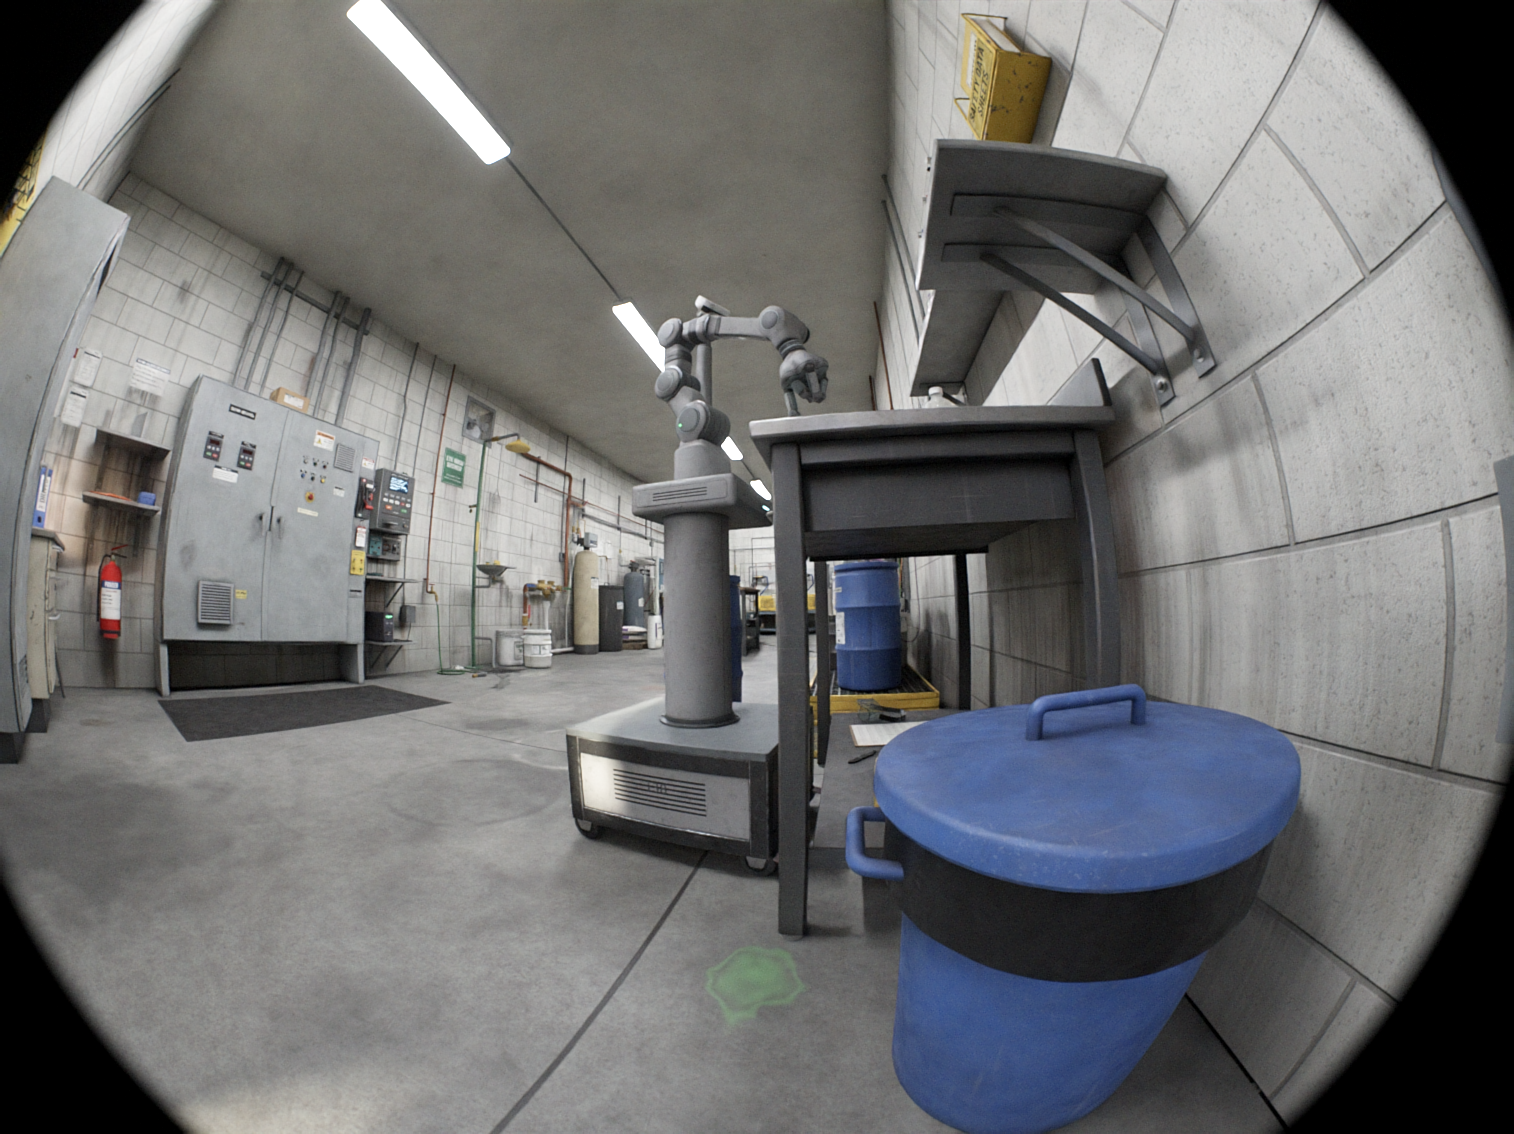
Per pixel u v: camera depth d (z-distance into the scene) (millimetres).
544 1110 217
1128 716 348
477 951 488
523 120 1531
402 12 684
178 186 778
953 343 1247
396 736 1569
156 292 987
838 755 1074
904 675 2605
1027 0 318
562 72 1295
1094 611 568
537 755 1590
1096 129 383
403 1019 290
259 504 1827
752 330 1132
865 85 1431
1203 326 341
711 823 848
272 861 505
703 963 538
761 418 5710
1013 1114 146
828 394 5020
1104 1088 124
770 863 805
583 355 4017
